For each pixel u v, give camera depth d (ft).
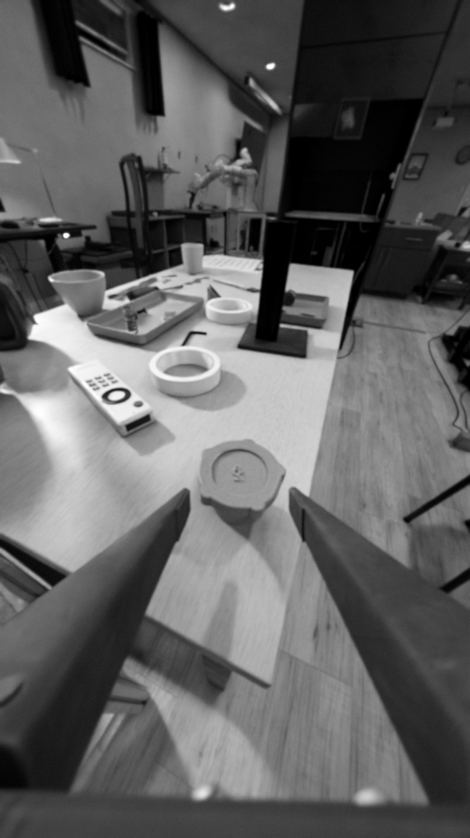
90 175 8.260
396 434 4.561
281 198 5.364
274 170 20.922
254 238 18.037
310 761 1.880
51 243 6.396
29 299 7.612
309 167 6.021
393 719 0.175
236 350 1.470
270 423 1.008
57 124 7.065
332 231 7.049
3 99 5.964
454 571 2.890
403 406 5.194
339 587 0.267
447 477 3.883
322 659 2.299
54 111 6.922
